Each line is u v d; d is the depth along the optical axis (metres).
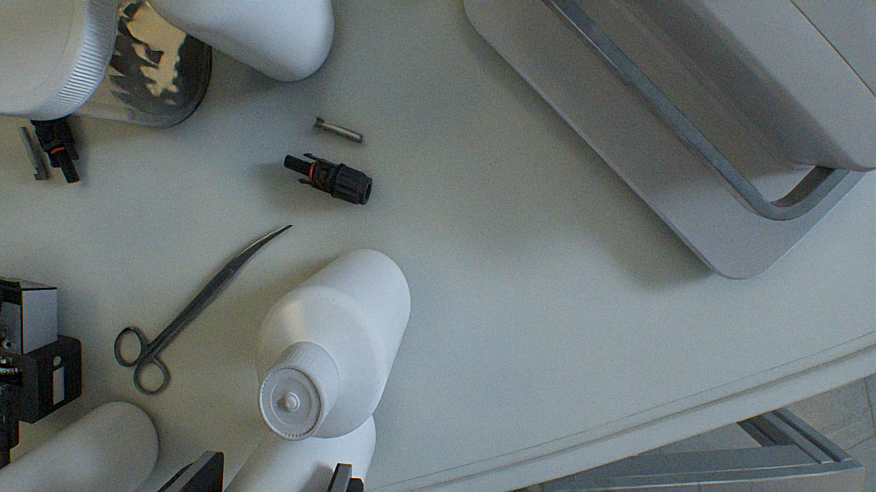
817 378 0.249
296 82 0.267
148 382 0.306
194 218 0.287
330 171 0.255
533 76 0.235
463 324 0.273
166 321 0.299
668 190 0.233
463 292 0.271
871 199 0.236
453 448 0.284
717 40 0.179
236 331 0.293
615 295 0.260
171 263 0.293
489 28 0.234
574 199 0.256
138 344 0.304
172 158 0.283
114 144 0.287
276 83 0.269
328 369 0.156
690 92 0.220
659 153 0.230
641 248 0.255
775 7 0.167
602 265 0.259
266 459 0.183
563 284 0.263
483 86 0.254
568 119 0.237
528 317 0.268
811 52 0.168
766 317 0.251
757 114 0.201
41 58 0.180
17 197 0.301
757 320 0.252
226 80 0.272
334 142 0.269
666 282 0.255
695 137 0.199
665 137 0.227
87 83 0.189
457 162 0.261
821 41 0.166
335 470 0.177
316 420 0.148
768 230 0.226
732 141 0.221
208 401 0.302
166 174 0.285
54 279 0.305
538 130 0.254
